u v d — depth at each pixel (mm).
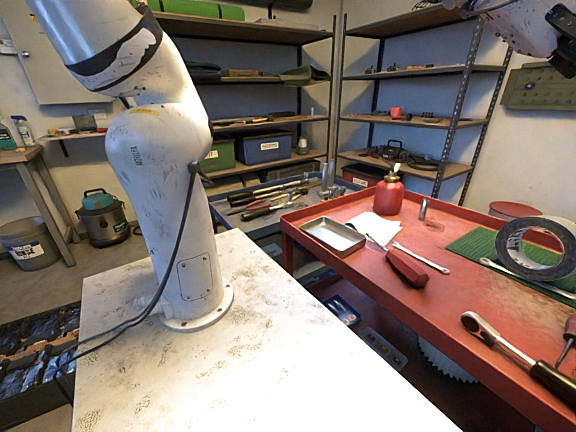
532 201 1915
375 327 755
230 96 2592
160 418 271
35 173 1995
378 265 528
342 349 337
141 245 2218
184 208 278
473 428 522
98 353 343
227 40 2377
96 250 2167
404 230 655
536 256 532
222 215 1000
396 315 406
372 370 310
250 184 2566
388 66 2605
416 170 2131
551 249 554
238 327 374
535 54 295
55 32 221
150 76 278
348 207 797
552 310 407
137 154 255
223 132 2690
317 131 3370
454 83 2147
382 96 2753
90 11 218
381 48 2613
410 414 266
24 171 1617
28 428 994
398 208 727
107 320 394
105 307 419
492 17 297
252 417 269
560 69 330
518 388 278
